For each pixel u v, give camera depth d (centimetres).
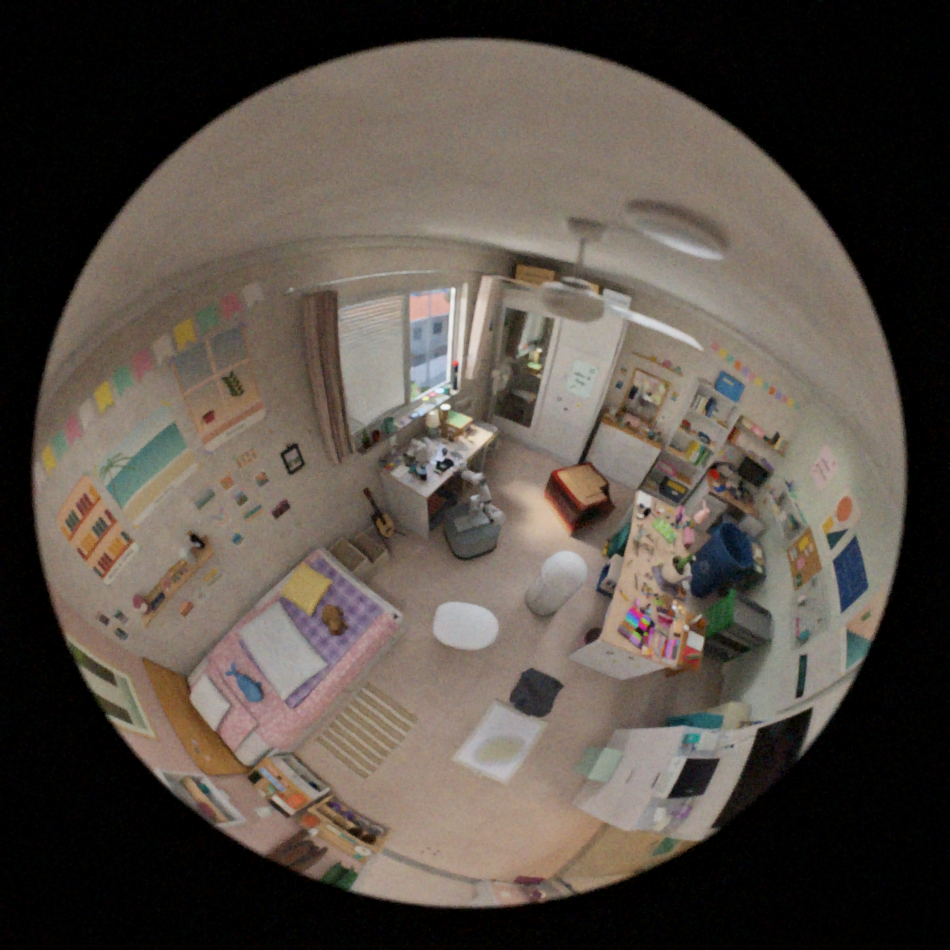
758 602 158.3
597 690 164.5
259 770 53.2
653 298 226.8
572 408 322.6
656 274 100.8
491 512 196.0
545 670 181.8
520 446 398.0
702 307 146.9
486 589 236.9
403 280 163.0
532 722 147.2
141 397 52.7
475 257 211.0
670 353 252.8
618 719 140.5
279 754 81.6
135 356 41.6
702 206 13.8
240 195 15.2
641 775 64.1
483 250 208.5
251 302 86.0
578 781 100.1
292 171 15.7
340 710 140.1
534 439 381.7
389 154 18.9
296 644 129.2
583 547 276.4
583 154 14.8
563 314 70.0
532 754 125.7
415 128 12.1
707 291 73.7
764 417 202.4
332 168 19.6
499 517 193.8
